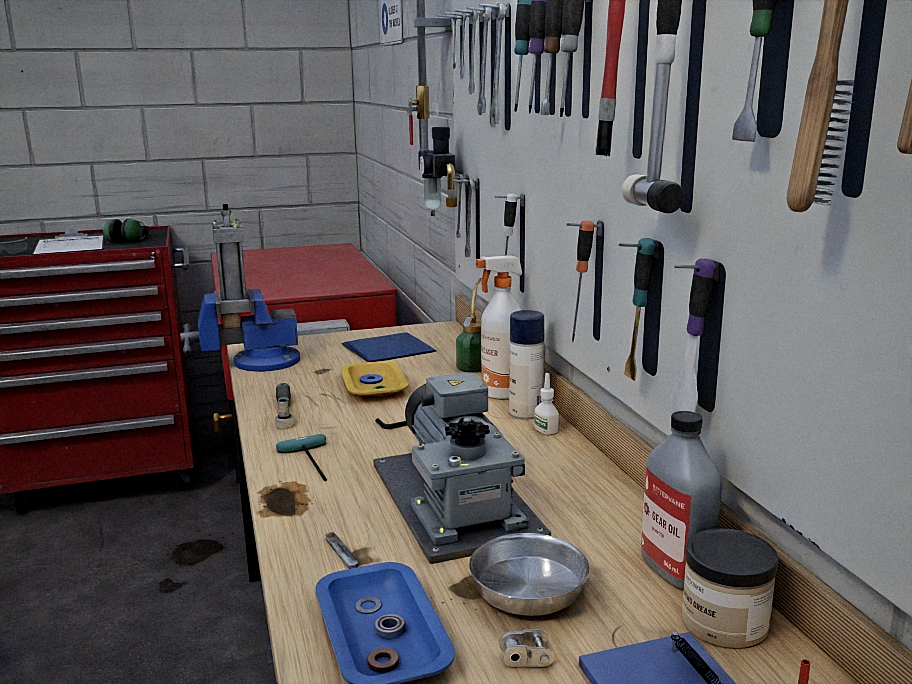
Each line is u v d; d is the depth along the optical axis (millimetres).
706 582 963
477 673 937
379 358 1966
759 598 955
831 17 777
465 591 1085
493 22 1762
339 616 1009
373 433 1567
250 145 3378
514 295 1807
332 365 1936
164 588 2672
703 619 977
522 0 1509
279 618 1036
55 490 3319
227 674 2286
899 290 800
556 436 1544
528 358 1583
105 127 3208
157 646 2402
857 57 820
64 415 3015
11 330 2851
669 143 1159
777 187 953
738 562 966
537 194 1628
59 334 2932
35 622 2515
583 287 1471
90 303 2933
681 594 1073
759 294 1003
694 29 1075
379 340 2095
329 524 1252
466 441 1197
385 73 2862
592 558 1155
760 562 965
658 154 1092
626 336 1337
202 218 3404
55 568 2791
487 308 1694
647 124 1210
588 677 924
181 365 3086
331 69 3387
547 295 1631
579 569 1086
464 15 1883
